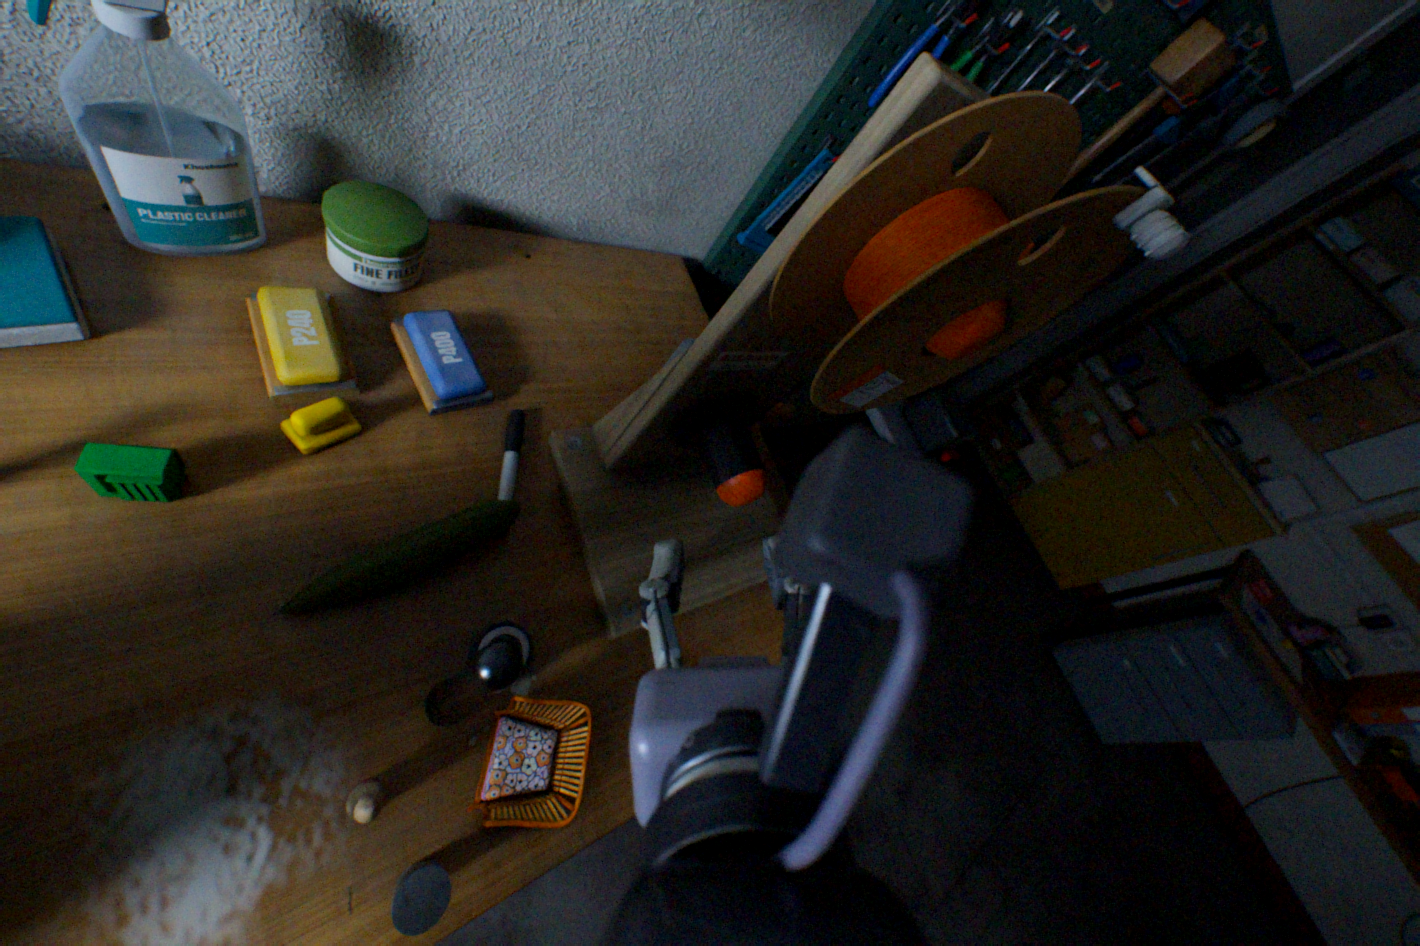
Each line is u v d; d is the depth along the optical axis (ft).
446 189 1.994
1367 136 5.468
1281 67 3.251
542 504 1.667
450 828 1.179
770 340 1.327
